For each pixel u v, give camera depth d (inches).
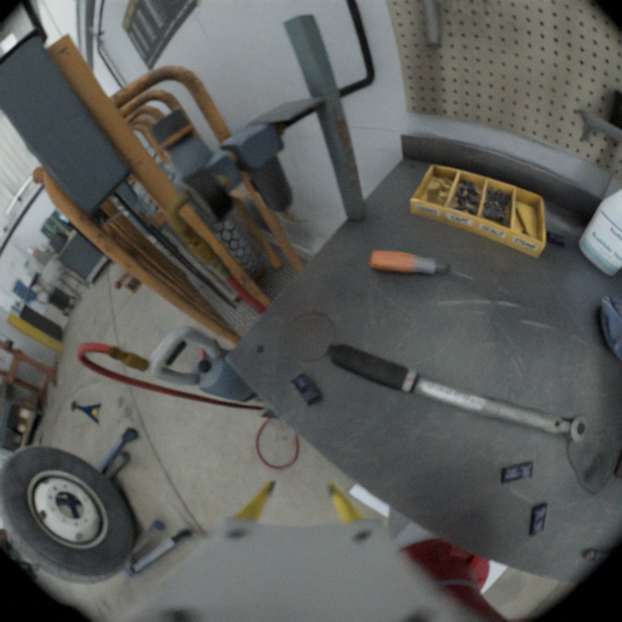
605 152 5.02
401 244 14.77
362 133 22.75
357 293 13.83
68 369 83.26
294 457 37.34
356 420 9.87
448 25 7.26
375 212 17.27
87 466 33.43
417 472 7.51
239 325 60.19
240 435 43.30
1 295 115.15
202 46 20.99
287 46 16.90
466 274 11.98
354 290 14.01
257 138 10.04
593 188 8.00
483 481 6.00
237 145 9.63
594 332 6.50
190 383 15.86
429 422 8.65
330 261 15.91
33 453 19.40
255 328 14.79
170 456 43.58
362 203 16.57
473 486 6.07
